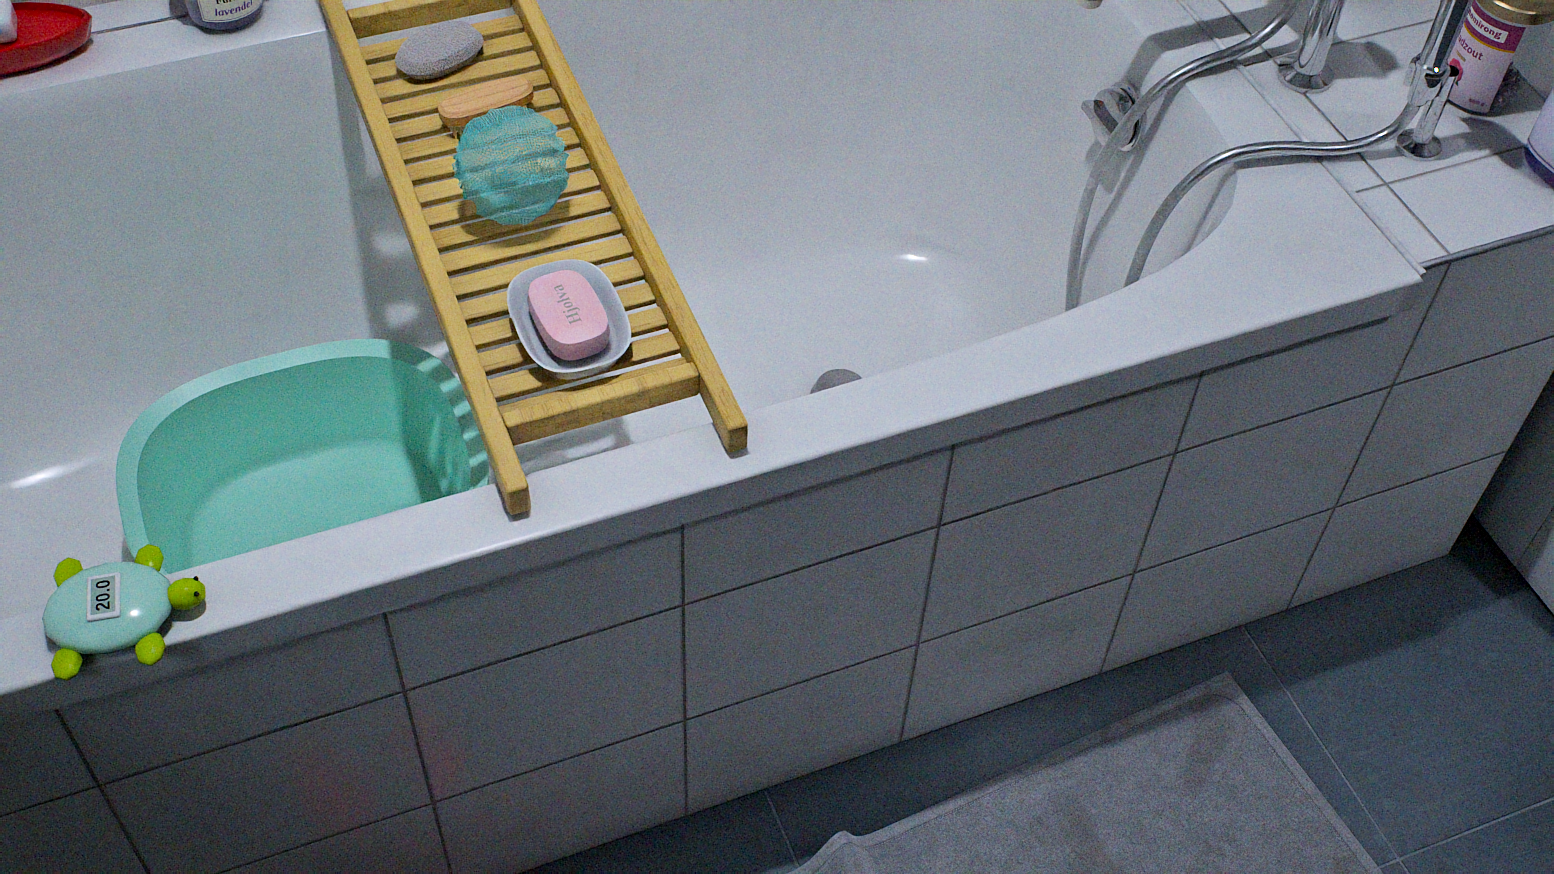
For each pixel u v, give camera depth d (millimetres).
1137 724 1895
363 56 1673
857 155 2056
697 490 1367
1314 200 1608
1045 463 1562
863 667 1719
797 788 1841
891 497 1506
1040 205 1984
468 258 1500
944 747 1879
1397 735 1908
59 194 1726
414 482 1882
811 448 1395
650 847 1791
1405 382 1708
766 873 1777
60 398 1855
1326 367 1626
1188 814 1827
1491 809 1853
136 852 1469
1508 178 1639
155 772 1393
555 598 1426
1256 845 1806
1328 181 1626
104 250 1785
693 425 1953
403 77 1665
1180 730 1892
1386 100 1708
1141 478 1649
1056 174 1946
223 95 1726
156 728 1350
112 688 1270
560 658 1496
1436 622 2007
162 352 1882
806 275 2098
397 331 1974
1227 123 1677
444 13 1720
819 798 1834
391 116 1618
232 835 1507
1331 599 2023
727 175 2024
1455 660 1974
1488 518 2073
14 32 1641
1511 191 1627
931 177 2079
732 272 2082
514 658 1469
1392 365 1672
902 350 2038
